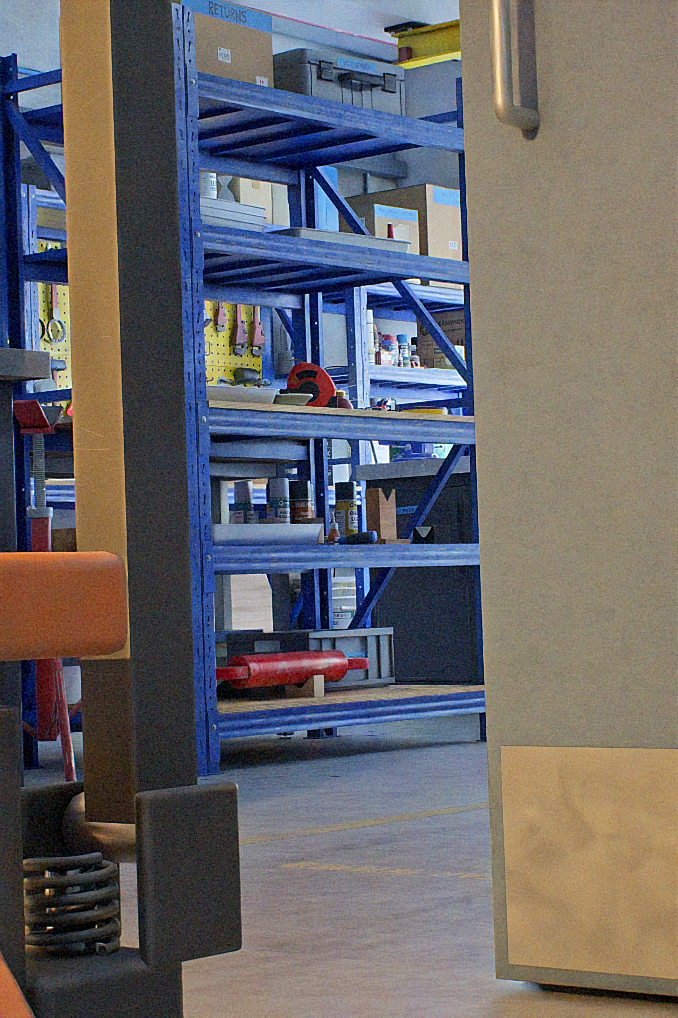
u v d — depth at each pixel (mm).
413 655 8409
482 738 6641
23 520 6208
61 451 6315
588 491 2418
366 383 10263
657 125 2367
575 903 2424
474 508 6665
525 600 2469
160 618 1045
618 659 2393
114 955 1003
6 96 6262
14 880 941
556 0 2448
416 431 6415
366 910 3159
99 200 1044
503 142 2491
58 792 1060
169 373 1057
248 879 3556
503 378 2489
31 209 8794
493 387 2498
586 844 2415
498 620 2491
